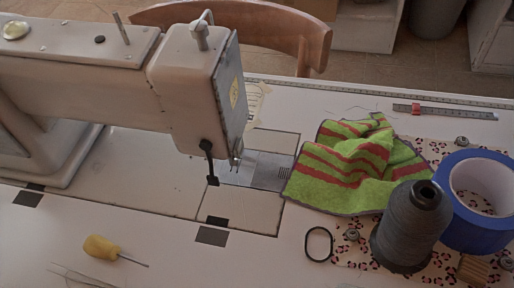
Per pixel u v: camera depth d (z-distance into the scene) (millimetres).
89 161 628
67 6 2346
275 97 673
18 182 617
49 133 569
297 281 484
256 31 834
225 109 427
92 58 411
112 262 522
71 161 609
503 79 1669
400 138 573
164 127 460
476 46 1696
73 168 606
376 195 508
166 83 397
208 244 524
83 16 2265
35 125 541
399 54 1822
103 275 512
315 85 680
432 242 419
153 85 406
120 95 430
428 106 625
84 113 478
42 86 454
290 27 783
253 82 699
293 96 670
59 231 558
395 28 1715
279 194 557
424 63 1771
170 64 394
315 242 511
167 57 401
